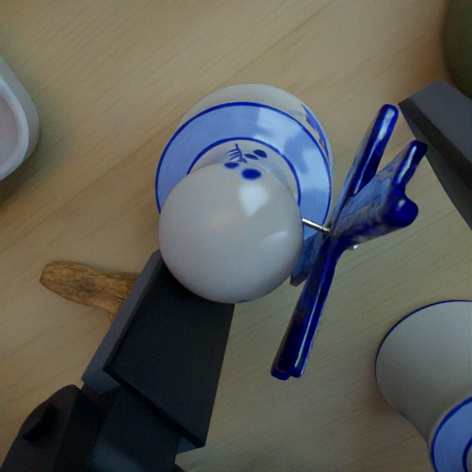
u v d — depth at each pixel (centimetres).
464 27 11.5
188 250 6.8
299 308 6.8
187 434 6.2
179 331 7.1
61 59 14.5
